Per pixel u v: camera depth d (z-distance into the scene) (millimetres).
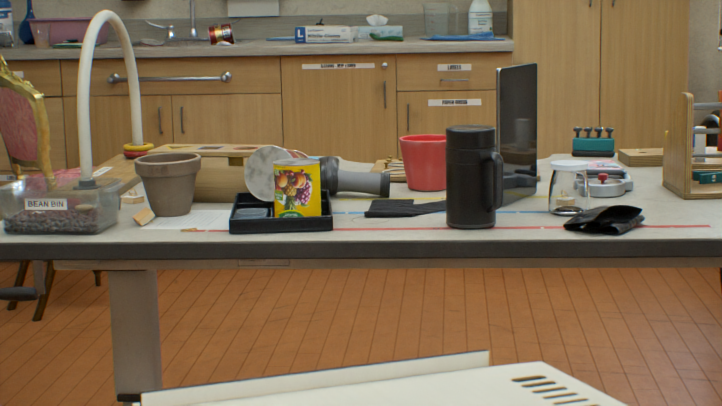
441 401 587
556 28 4799
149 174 2011
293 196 1907
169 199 2032
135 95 2615
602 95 4834
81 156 2239
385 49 4705
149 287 2276
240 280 4690
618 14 4772
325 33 4817
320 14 5334
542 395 597
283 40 5093
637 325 3968
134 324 2289
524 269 4767
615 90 4827
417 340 3856
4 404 3344
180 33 5376
